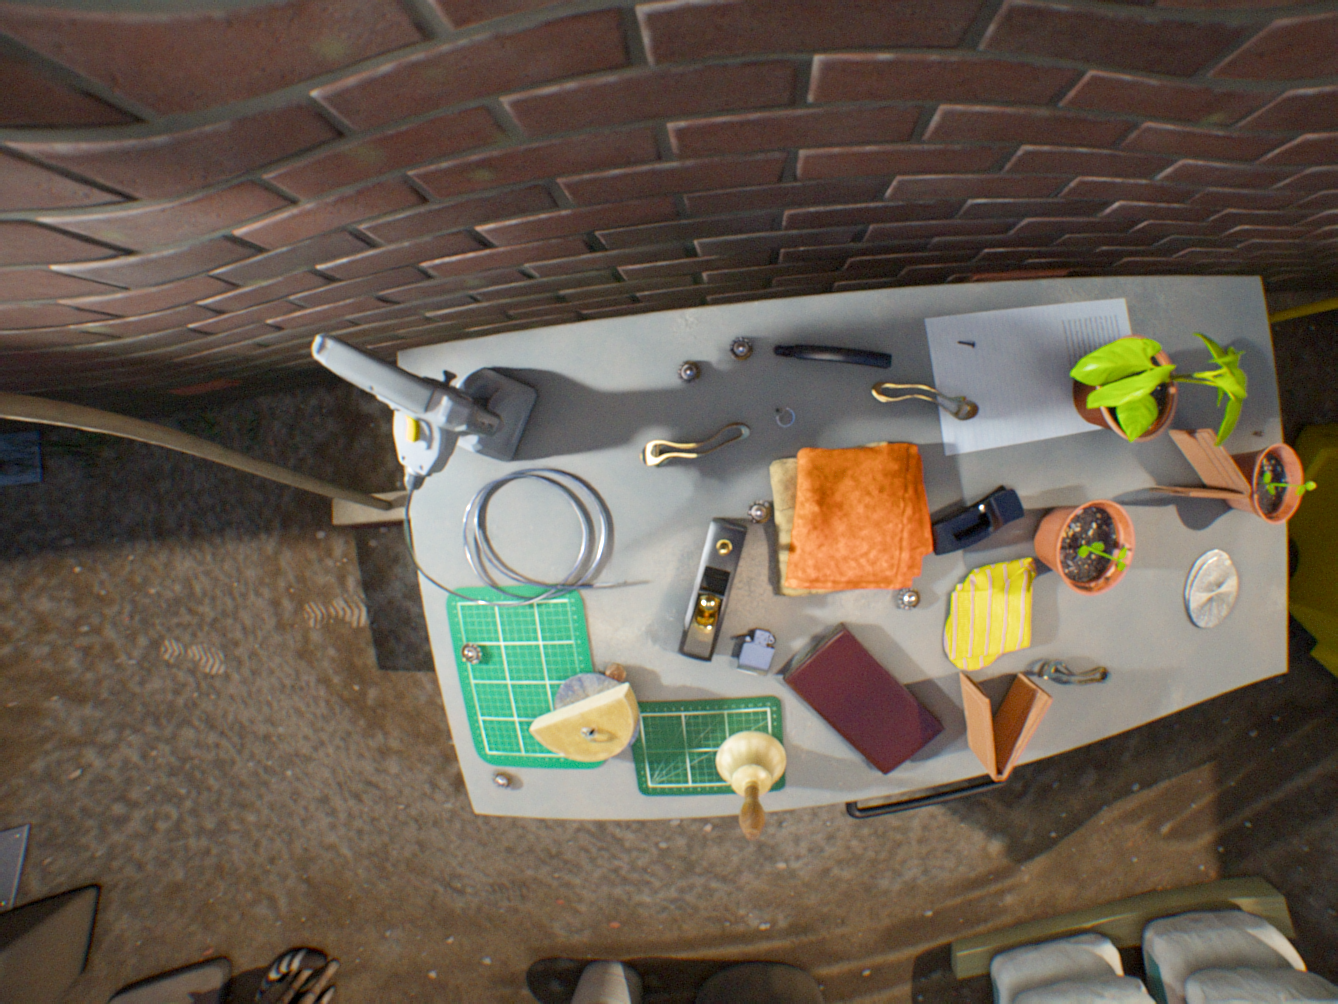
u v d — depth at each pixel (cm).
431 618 66.7
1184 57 33.8
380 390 41.2
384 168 42.6
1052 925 125.5
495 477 67.3
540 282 83.1
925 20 32.8
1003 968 116.8
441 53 30.1
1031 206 69.8
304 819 129.2
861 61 37.8
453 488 67.2
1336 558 103.6
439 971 127.6
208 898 128.3
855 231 76.5
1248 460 61.8
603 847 129.7
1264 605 66.7
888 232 77.9
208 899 128.3
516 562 66.9
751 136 48.3
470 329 104.8
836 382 67.7
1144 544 67.1
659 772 65.8
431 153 42.3
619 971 124.2
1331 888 128.9
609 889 129.2
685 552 67.0
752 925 128.8
